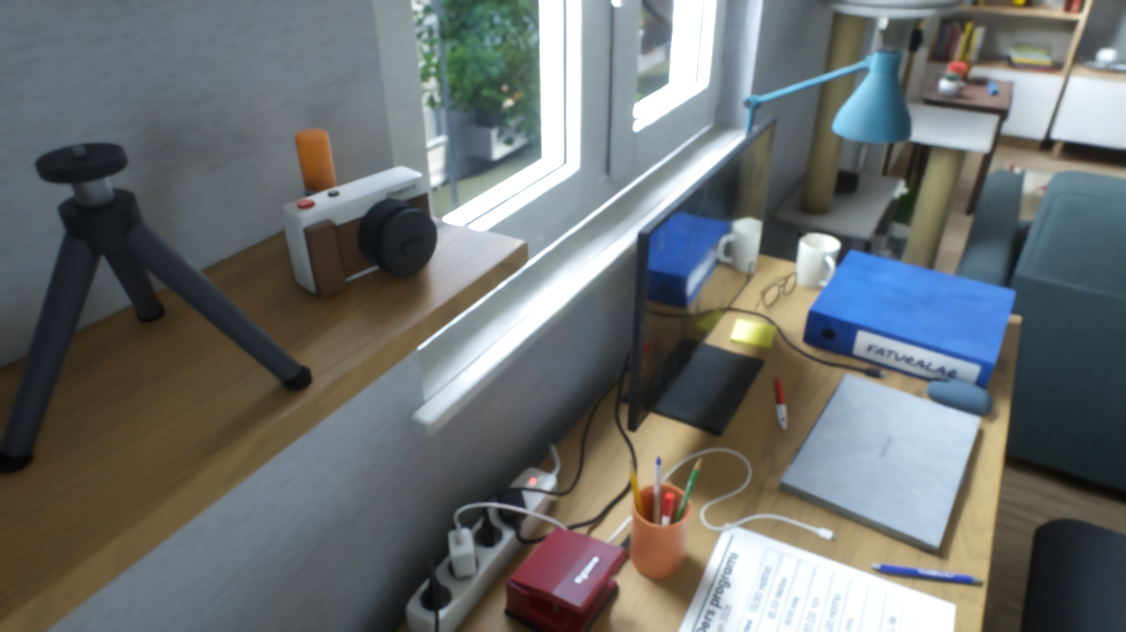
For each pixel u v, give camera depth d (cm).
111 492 39.2
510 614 93.1
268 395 46.1
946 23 450.2
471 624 92.7
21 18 44.6
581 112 120.1
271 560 76.1
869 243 279.5
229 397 45.9
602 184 138.3
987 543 103.4
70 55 47.5
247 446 42.4
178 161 55.8
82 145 40.8
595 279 119.9
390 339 51.3
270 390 46.5
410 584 101.1
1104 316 186.0
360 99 69.9
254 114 60.4
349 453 82.4
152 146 53.7
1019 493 212.1
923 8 178.9
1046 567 134.1
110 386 46.9
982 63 447.0
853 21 189.7
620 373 136.6
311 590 83.0
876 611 94.1
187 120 55.5
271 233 65.0
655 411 126.3
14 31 44.5
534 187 117.2
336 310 54.5
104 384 47.1
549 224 120.8
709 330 129.8
